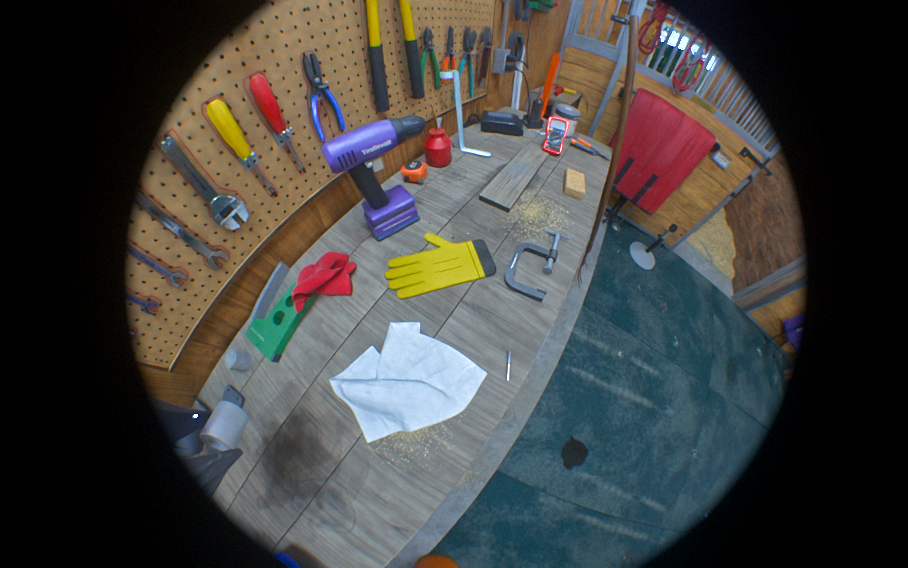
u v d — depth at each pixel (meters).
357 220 0.513
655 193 1.214
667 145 0.946
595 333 1.289
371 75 0.331
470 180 0.592
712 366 1.121
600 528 0.674
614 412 1.042
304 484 0.234
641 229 1.718
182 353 0.216
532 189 0.587
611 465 0.880
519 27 0.585
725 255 1.621
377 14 0.220
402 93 0.427
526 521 0.749
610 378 1.146
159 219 0.133
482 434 0.309
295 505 0.208
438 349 0.374
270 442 0.262
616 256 1.594
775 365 1.012
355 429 0.300
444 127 0.681
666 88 0.784
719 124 0.689
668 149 0.955
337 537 0.190
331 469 0.258
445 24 0.355
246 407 0.283
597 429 1.000
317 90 0.259
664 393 1.068
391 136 0.310
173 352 0.198
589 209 0.563
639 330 1.295
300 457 0.259
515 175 0.585
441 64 0.450
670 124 0.851
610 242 1.661
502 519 0.761
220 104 0.137
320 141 0.340
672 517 0.601
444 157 0.589
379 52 0.284
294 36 0.165
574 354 1.225
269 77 0.183
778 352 1.078
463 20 0.379
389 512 0.232
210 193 0.196
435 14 0.314
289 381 0.324
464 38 0.428
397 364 0.356
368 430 0.300
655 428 0.960
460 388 0.344
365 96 0.356
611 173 0.806
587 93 1.193
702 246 1.735
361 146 0.291
